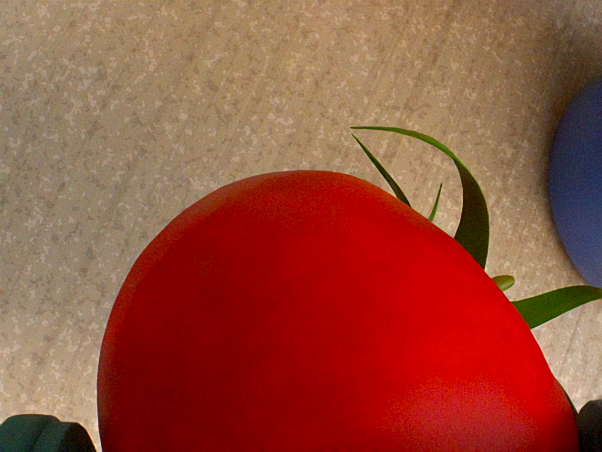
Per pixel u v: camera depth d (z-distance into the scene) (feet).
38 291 0.613
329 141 0.748
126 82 0.676
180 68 0.699
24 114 0.631
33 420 0.314
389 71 0.786
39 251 0.619
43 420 0.316
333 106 0.756
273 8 0.747
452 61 0.817
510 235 0.810
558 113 0.860
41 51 0.646
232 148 0.708
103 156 0.657
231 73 0.719
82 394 0.613
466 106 0.815
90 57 0.665
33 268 0.614
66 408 0.605
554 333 0.812
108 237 0.647
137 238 0.658
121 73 0.675
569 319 0.822
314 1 0.765
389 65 0.787
